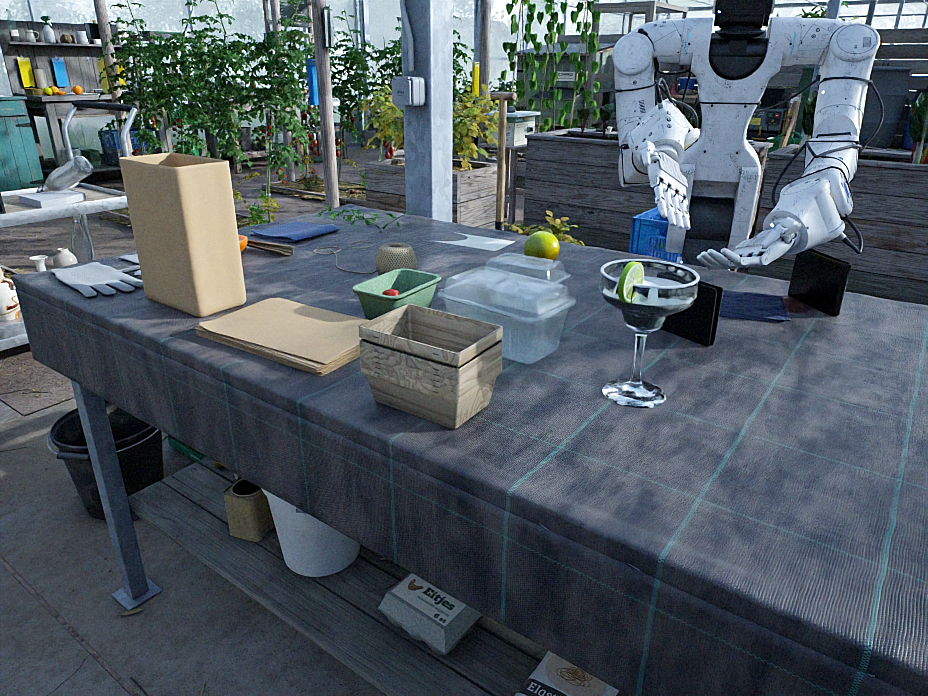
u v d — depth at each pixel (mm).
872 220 3480
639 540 562
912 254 3406
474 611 1104
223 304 1078
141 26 4410
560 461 680
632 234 2618
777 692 517
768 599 504
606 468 669
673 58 1526
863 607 499
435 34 1661
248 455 904
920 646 465
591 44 6011
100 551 1665
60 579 1574
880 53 7126
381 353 745
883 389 840
